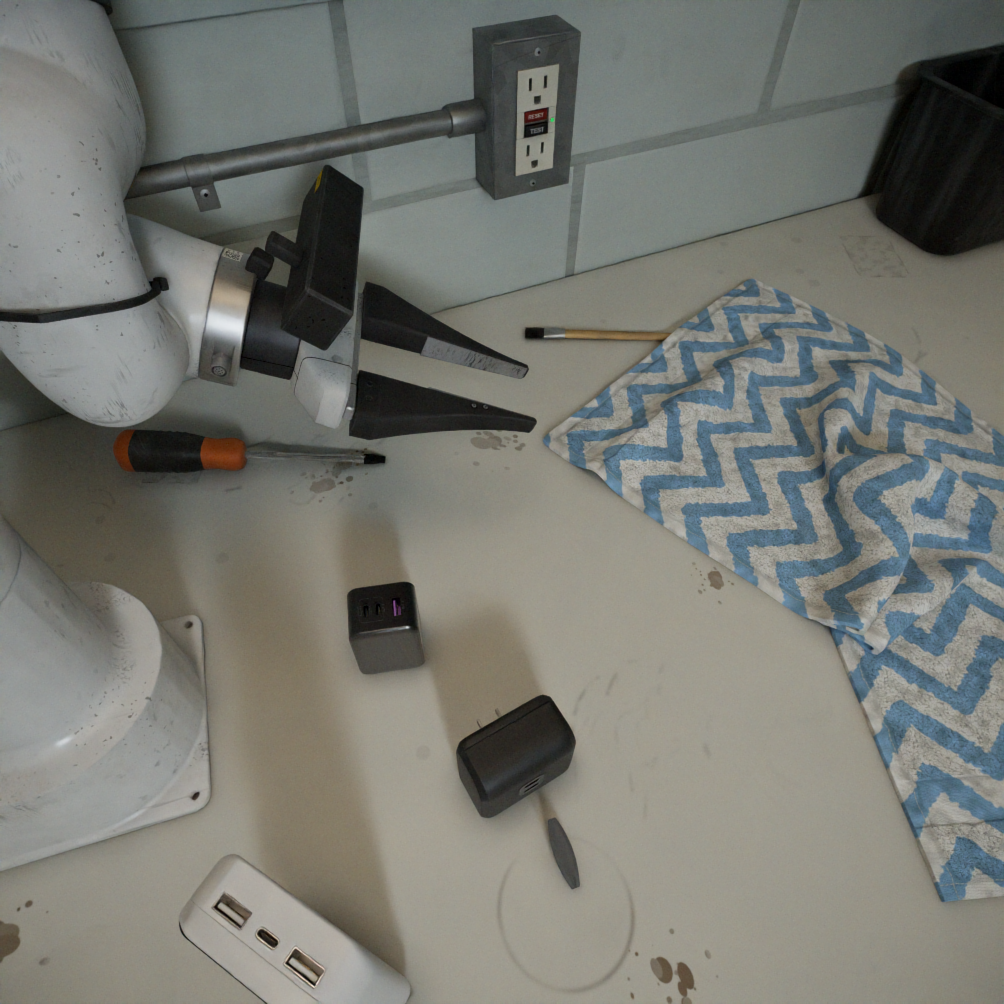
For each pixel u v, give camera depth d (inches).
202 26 17.57
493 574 19.58
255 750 16.52
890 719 16.87
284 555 19.96
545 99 20.98
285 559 19.87
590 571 19.65
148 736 14.46
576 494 21.38
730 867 15.00
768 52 25.01
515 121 21.17
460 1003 13.52
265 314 15.43
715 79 24.91
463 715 17.06
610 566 19.76
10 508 20.98
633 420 23.04
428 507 21.05
